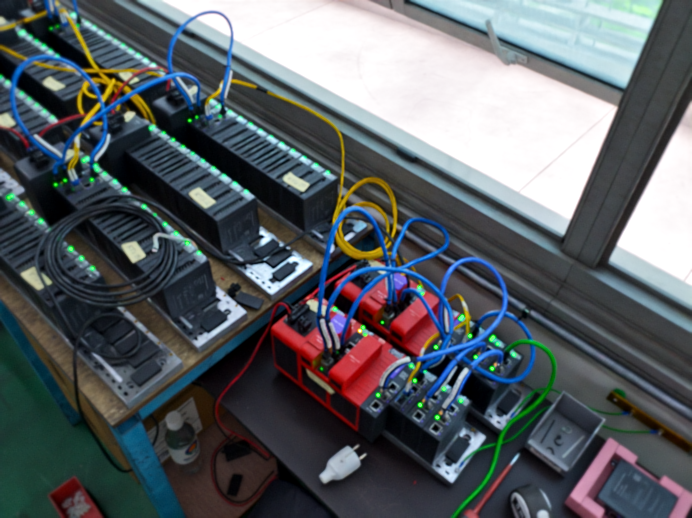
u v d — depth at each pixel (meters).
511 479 0.976
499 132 2.047
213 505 1.351
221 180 1.138
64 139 1.282
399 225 1.185
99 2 1.664
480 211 1.076
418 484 0.966
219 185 1.128
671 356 0.936
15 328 1.408
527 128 2.060
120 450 1.245
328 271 1.181
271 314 1.102
